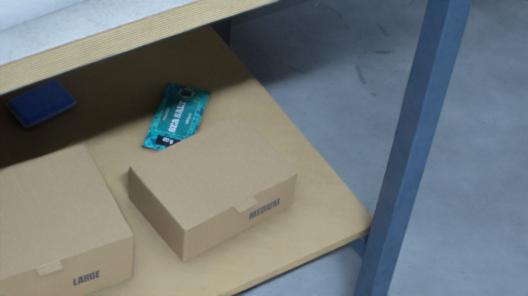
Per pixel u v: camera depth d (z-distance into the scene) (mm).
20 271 1536
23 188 1637
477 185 2183
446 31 1413
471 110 2325
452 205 2142
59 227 1595
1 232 1578
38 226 1592
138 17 1053
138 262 1696
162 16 1064
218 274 1696
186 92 1935
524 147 2267
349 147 2219
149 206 1721
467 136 2272
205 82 1974
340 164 2186
